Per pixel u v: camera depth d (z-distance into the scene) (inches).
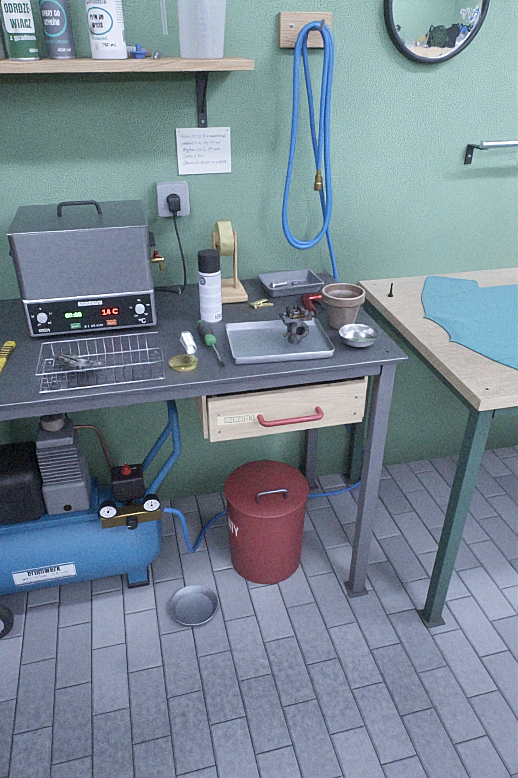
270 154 66.11
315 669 65.42
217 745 58.43
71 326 58.06
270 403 55.69
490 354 59.18
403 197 72.48
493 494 90.12
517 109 70.06
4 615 66.33
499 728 59.93
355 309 59.23
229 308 65.41
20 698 62.48
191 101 61.46
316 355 55.02
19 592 74.26
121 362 54.75
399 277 78.21
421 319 66.73
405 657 66.67
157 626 70.20
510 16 64.45
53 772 56.29
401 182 71.41
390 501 88.75
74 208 60.05
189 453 85.26
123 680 64.25
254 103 62.98
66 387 50.91
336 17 60.55
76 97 58.86
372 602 73.06
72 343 58.04
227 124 63.44
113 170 63.17
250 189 67.62
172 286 70.97
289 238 67.06
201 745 58.42
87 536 66.34
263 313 64.27
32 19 50.38
